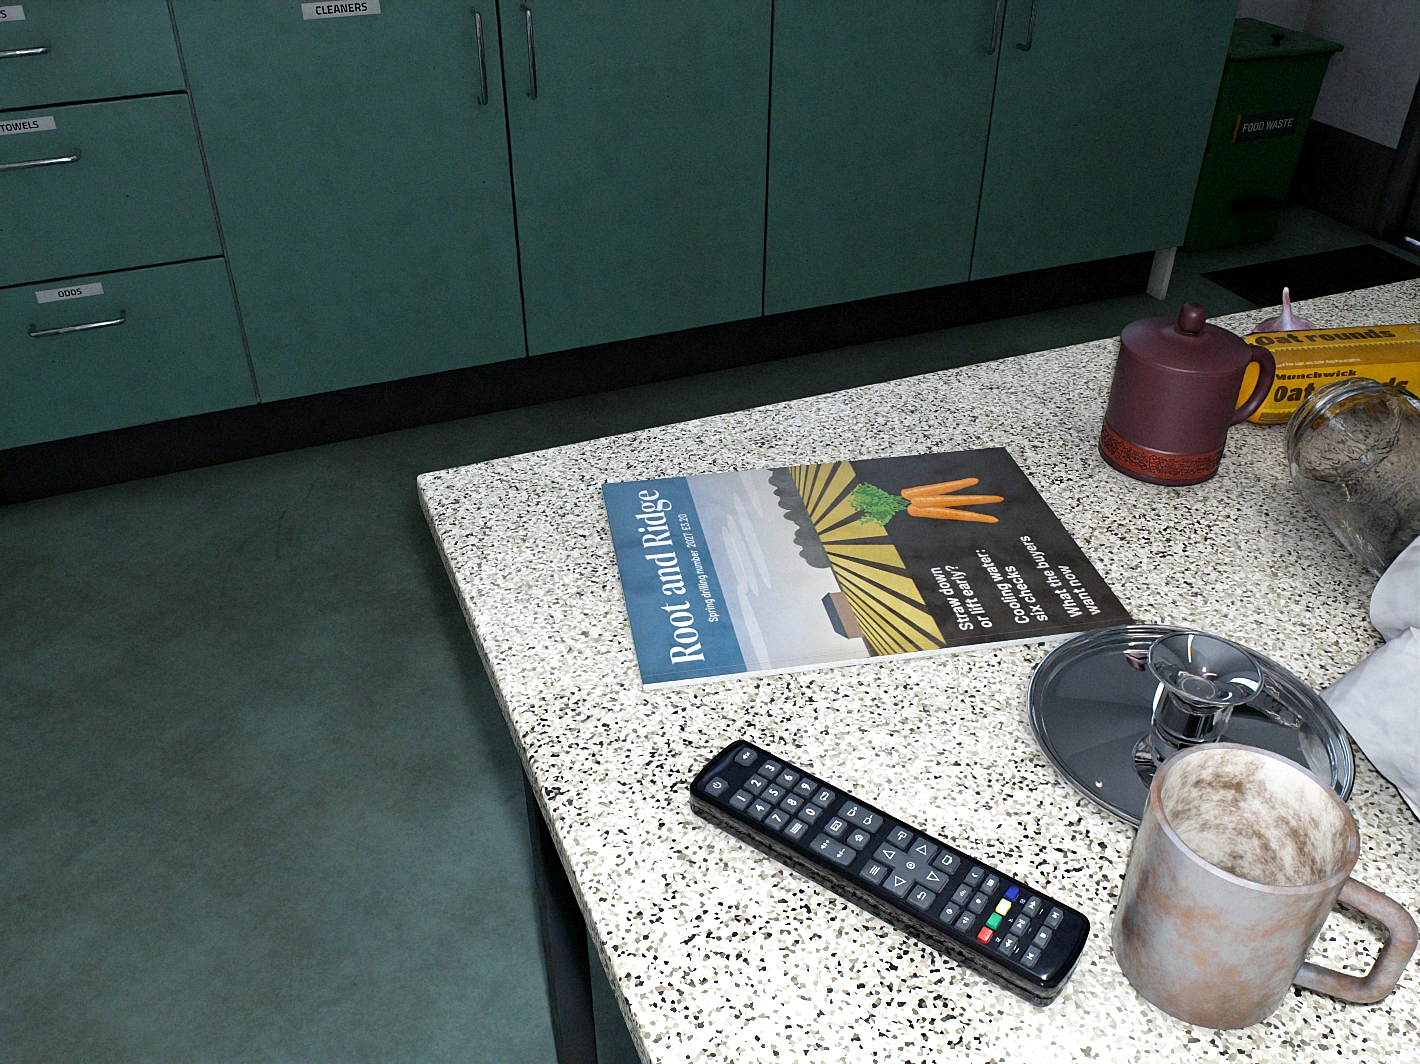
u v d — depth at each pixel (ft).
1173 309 9.459
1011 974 1.651
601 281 7.536
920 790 2.002
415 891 4.791
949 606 2.382
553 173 7.040
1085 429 2.998
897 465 2.818
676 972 1.711
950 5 7.441
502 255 7.190
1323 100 11.012
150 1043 4.225
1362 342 2.962
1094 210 8.762
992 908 1.730
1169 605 2.416
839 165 7.747
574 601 2.413
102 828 5.035
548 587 2.451
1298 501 2.736
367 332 7.118
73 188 6.086
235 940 4.588
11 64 5.688
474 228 7.033
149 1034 4.254
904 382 3.196
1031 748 2.083
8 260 6.144
